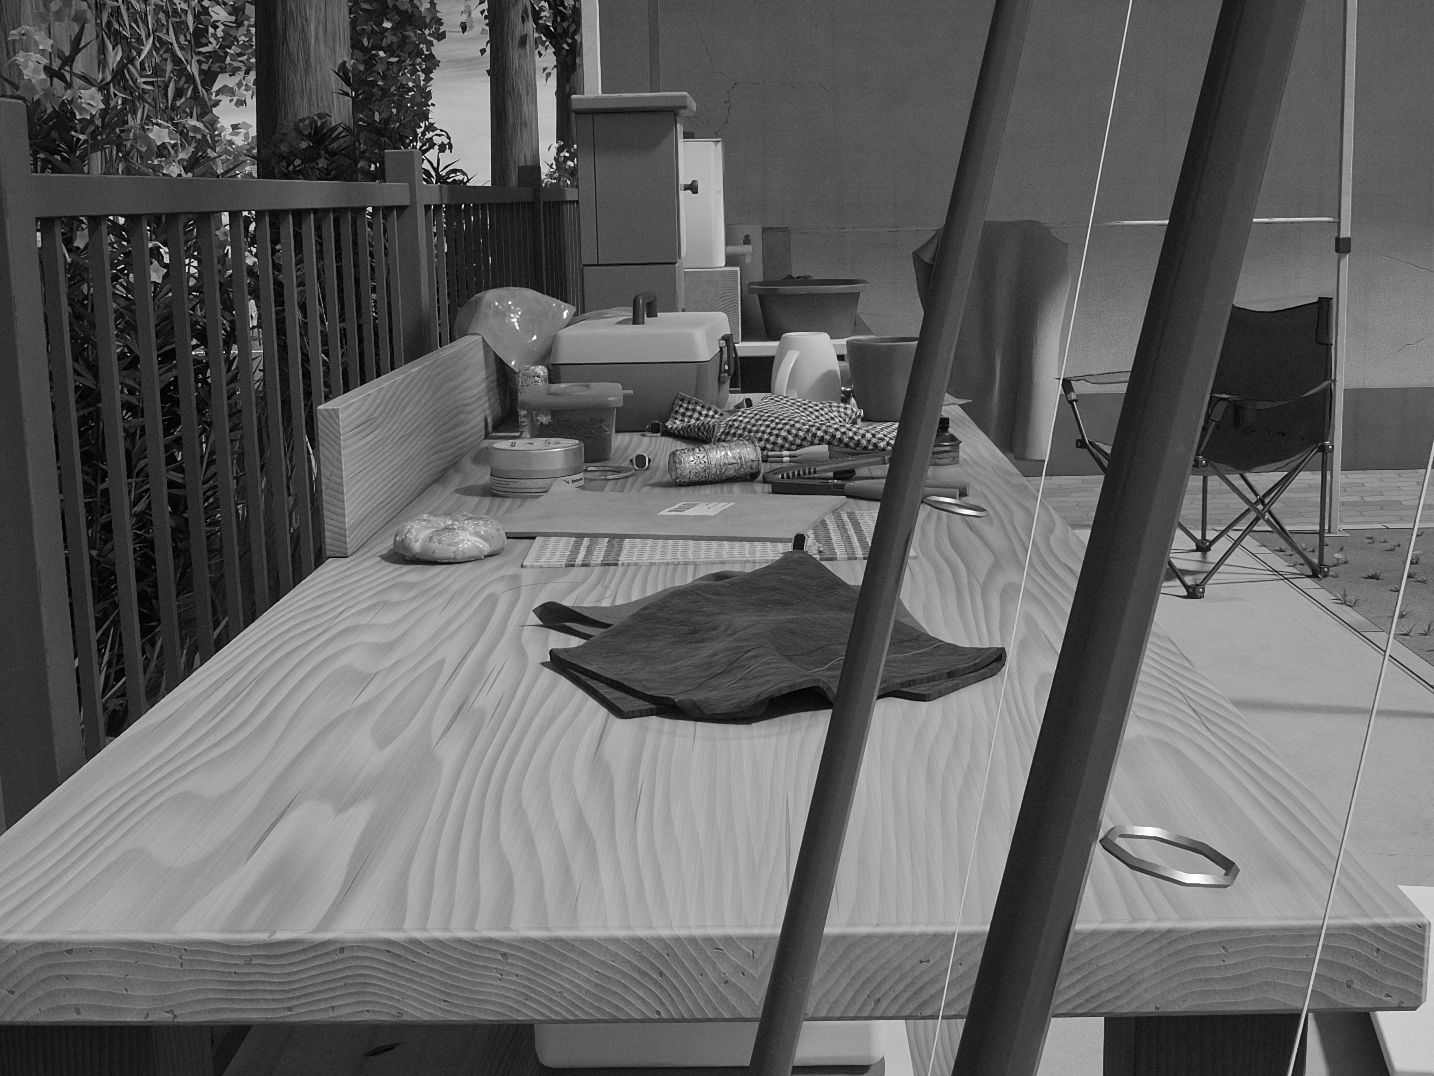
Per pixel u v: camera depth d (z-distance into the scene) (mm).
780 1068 488
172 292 2017
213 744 946
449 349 1937
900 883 733
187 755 928
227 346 3793
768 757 902
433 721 979
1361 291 6880
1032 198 6852
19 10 5467
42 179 1601
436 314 3573
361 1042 2419
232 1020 705
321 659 1119
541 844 788
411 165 3271
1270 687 4014
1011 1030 218
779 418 1909
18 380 1516
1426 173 6792
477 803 844
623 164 3152
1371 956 687
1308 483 6722
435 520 1452
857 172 6853
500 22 16644
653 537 1469
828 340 2283
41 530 1550
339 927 702
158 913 719
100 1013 706
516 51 16687
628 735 945
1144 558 208
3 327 1508
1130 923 690
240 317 2261
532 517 1564
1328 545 5565
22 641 1558
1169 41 6731
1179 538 5736
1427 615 4637
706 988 696
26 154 1529
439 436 1842
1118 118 6788
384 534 1537
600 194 3163
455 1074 2324
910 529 462
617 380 2146
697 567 1368
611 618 1169
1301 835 774
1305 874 730
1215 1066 734
